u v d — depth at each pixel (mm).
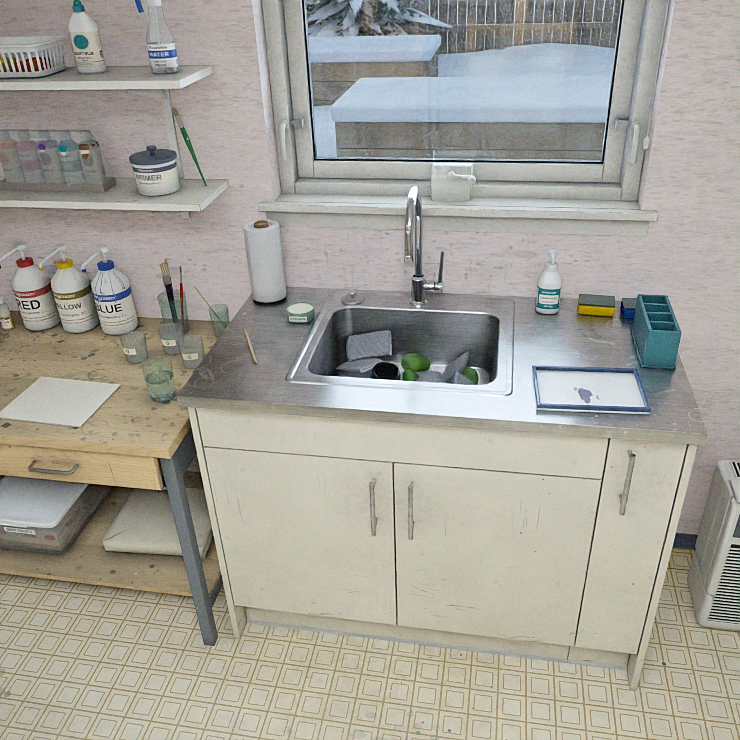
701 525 2186
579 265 2009
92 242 2249
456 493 1755
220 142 2009
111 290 2170
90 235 2237
